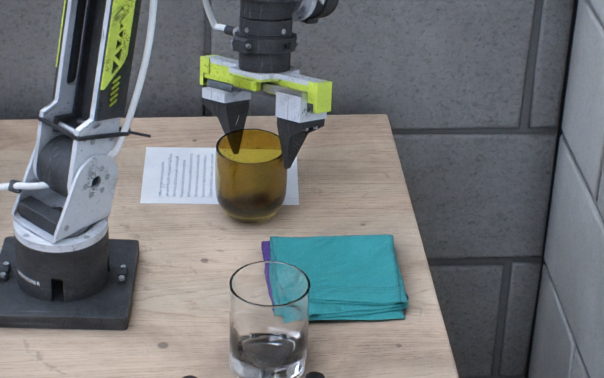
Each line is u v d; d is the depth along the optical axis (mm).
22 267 1607
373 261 1688
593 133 1922
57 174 1574
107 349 1571
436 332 1615
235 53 1977
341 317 1621
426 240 2150
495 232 2154
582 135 1971
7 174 1846
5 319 1590
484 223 2145
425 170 2092
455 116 2055
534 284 2205
